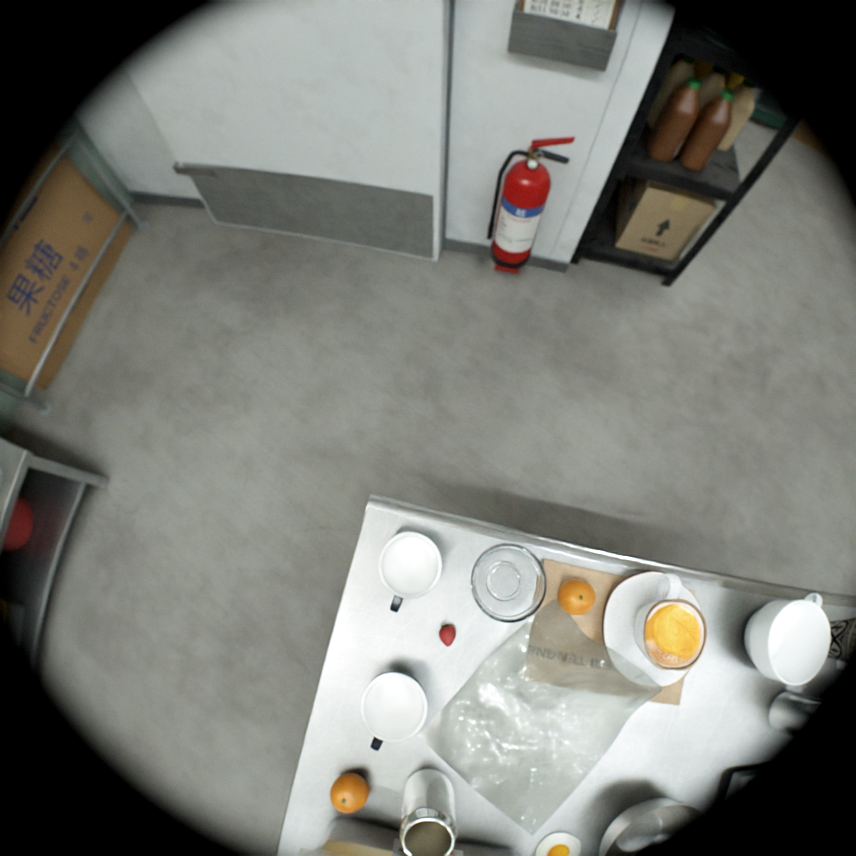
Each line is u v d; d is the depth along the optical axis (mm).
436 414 1516
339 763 515
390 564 582
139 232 1782
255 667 1247
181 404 1519
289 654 1262
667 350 1608
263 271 1706
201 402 1522
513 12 829
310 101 1124
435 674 554
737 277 1730
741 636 566
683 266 1572
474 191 1430
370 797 501
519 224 1305
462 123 1191
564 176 1282
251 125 1239
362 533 612
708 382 1567
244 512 1400
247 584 1327
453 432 1495
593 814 492
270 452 1466
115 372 1560
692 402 1540
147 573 1328
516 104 1094
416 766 516
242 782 1133
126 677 1219
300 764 513
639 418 1518
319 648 1270
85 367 1566
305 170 1387
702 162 1197
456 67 1030
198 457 1457
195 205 1802
